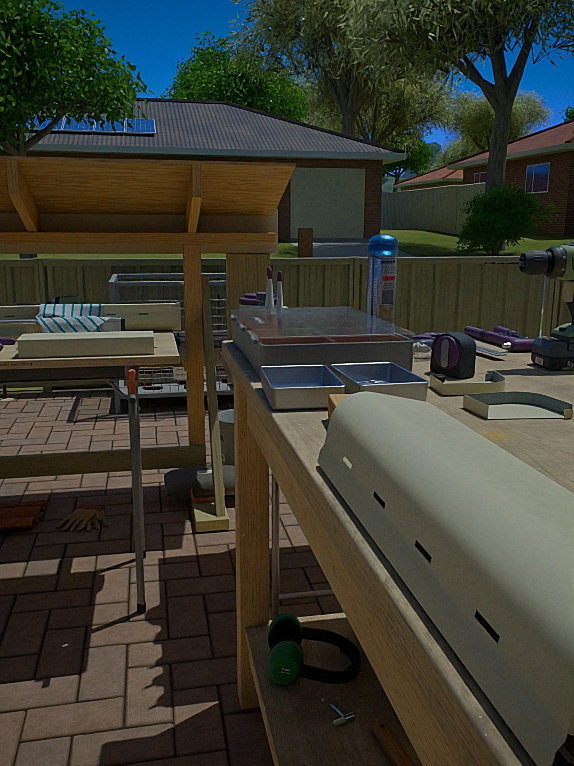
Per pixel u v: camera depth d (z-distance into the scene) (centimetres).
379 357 125.8
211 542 262.7
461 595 45.6
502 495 49.1
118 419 425.0
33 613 215.0
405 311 534.3
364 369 120.1
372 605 56.7
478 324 547.4
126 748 160.5
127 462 306.3
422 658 46.4
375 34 2076.9
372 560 57.5
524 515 45.8
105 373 187.5
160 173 260.3
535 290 551.2
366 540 61.1
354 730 134.4
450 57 2135.0
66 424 414.4
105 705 174.4
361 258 515.2
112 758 157.5
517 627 39.4
